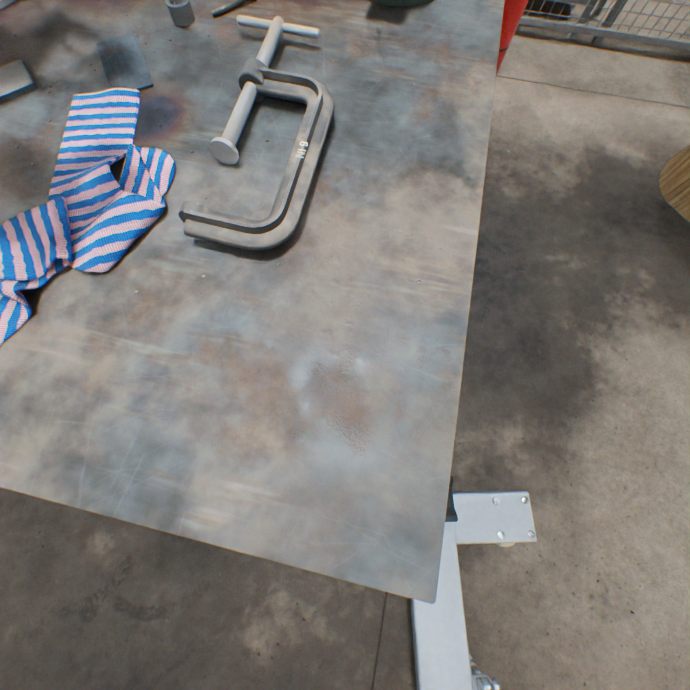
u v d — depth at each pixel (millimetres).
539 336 1232
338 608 971
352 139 375
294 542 252
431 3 449
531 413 1146
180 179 356
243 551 250
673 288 1296
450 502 743
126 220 318
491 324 1246
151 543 1019
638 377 1187
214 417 280
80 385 287
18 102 390
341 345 300
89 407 282
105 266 315
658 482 1080
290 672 924
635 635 955
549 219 1392
